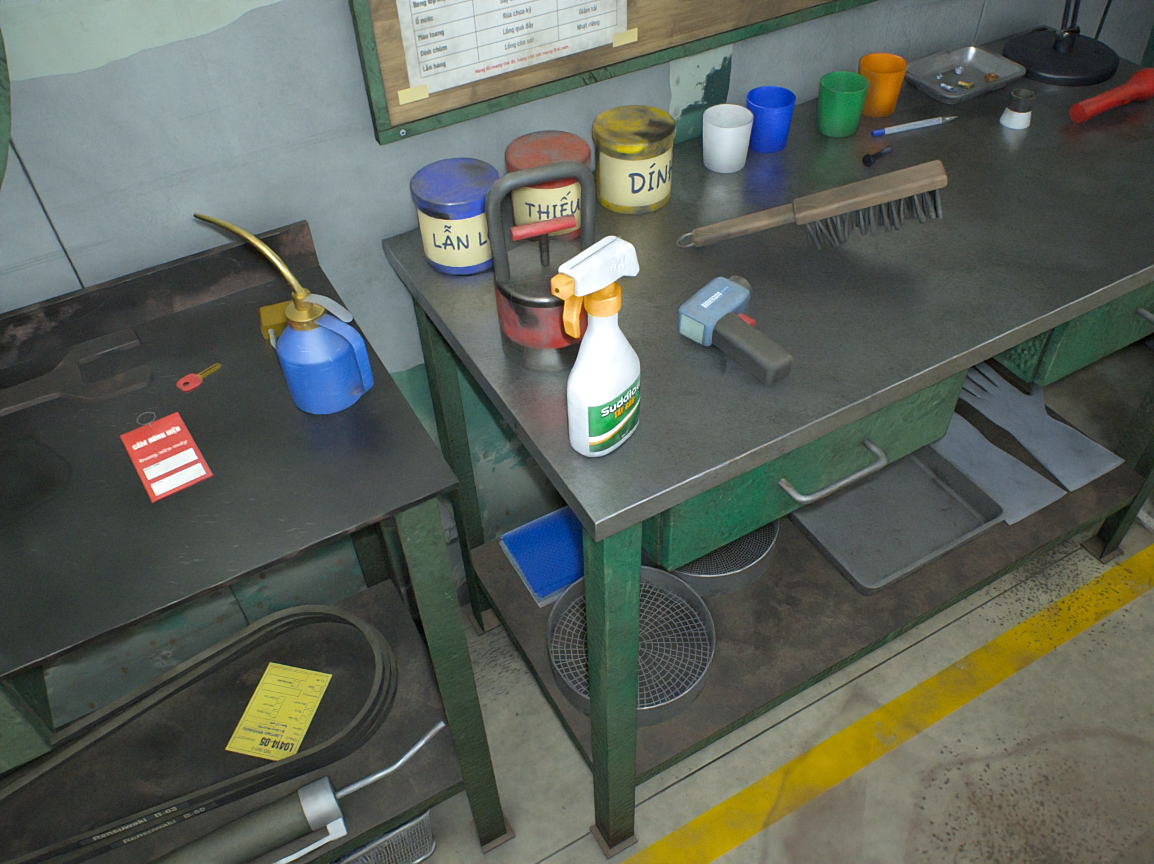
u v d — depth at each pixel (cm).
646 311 111.2
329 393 97.3
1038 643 174.8
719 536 106.9
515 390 102.5
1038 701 166.8
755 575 161.7
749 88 140.0
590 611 109.4
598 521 89.4
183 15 97.0
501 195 92.4
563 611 157.7
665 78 131.4
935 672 171.5
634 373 91.4
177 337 109.4
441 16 108.6
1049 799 154.7
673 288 114.1
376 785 135.5
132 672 151.5
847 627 155.6
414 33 108.3
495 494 168.8
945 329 107.0
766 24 131.9
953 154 133.3
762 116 131.1
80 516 90.8
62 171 100.4
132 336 108.5
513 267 100.9
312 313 93.3
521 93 119.6
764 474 103.4
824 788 157.3
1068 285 111.7
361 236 123.1
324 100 109.6
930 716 165.5
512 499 172.1
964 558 164.3
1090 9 167.4
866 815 154.0
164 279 109.5
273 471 94.0
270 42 102.8
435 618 107.6
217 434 98.0
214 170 108.3
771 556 165.1
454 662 115.1
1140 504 177.7
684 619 157.8
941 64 150.4
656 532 104.0
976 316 108.4
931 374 103.4
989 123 139.0
